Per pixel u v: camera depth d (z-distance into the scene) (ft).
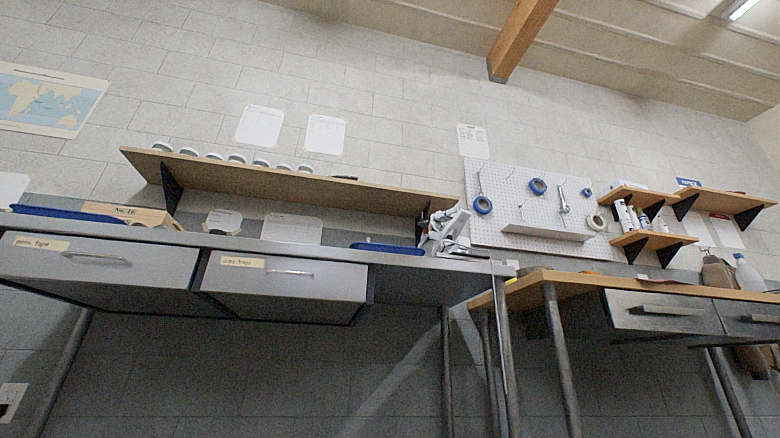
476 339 4.970
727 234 7.538
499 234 5.862
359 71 6.992
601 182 7.293
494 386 4.458
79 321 3.691
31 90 5.008
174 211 4.697
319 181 4.627
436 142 6.610
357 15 7.458
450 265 3.236
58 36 5.565
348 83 6.751
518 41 7.022
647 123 8.836
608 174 7.477
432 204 5.170
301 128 5.944
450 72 7.740
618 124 8.478
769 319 3.881
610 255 6.282
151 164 4.341
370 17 7.493
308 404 4.069
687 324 3.686
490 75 7.910
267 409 3.944
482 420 4.478
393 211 5.425
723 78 8.765
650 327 3.544
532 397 4.784
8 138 4.619
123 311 3.881
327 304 3.128
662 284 3.812
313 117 6.121
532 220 6.198
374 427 4.131
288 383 4.117
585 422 4.809
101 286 2.657
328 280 2.913
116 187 4.679
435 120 6.888
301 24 7.214
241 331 4.249
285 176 4.529
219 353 4.081
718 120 9.870
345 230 5.250
